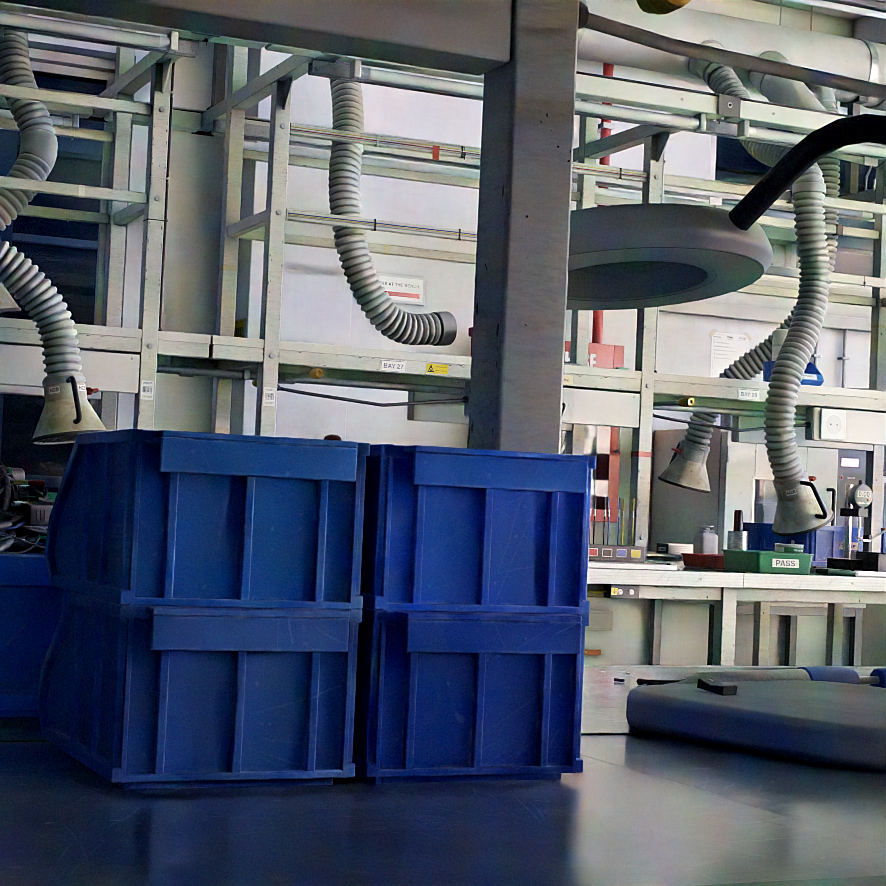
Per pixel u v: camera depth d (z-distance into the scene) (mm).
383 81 4091
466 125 7994
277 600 745
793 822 715
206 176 7495
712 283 1166
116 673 717
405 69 4120
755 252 1101
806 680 1107
